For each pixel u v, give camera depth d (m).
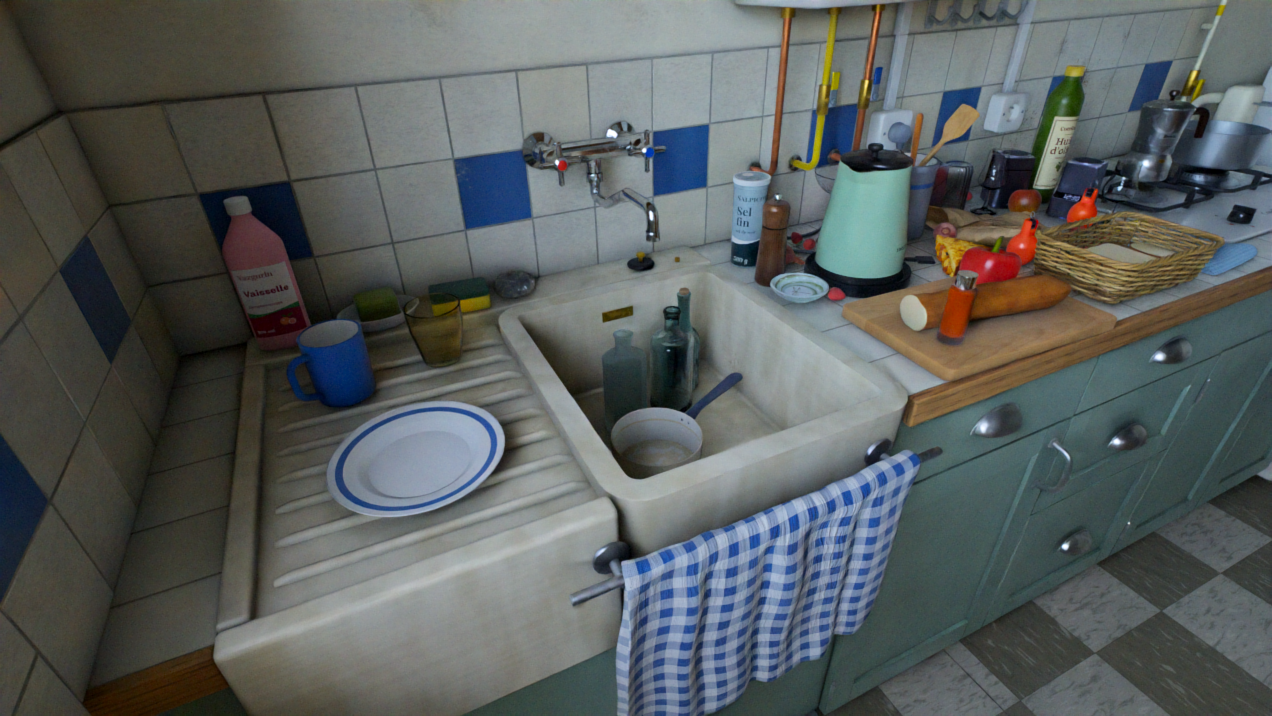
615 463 0.704
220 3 0.790
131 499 0.672
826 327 0.976
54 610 0.491
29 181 0.635
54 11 0.731
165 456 0.758
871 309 0.979
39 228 0.630
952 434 0.922
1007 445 1.017
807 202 1.341
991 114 1.435
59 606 0.498
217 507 0.681
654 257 1.205
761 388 1.069
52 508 0.524
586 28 0.991
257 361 0.920
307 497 0.685
